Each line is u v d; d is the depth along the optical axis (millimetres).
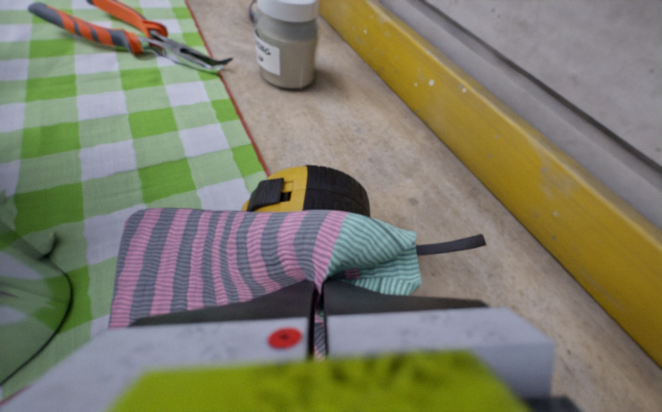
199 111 238
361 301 63
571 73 182
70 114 211
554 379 161
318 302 97
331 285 89
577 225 190
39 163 183
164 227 148
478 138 236
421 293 177
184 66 271
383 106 293
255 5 351
